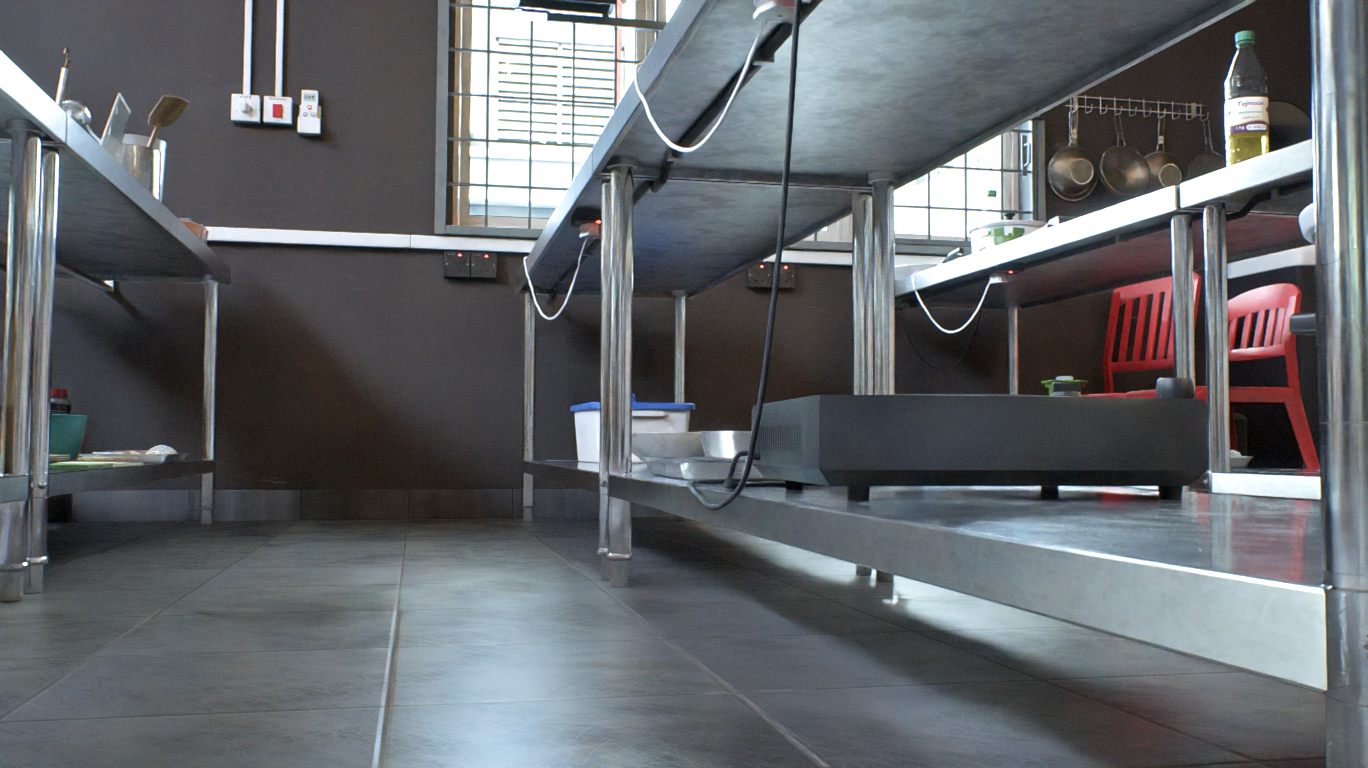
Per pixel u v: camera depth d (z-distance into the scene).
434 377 4.063
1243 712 1.153
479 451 4.083
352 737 1.038
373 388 4.019
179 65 3.936
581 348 4.175
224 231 3.914
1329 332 0.454
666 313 4.245
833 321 4.377
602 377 2.257
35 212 1.945
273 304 3.963
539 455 4.126
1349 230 0.447
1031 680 1.305
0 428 2.739
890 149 2.099
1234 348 4.669
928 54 1.588
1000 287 3.919
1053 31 1.498
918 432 1.134
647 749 1.002
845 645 1.528
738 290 4.306
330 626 1.666
